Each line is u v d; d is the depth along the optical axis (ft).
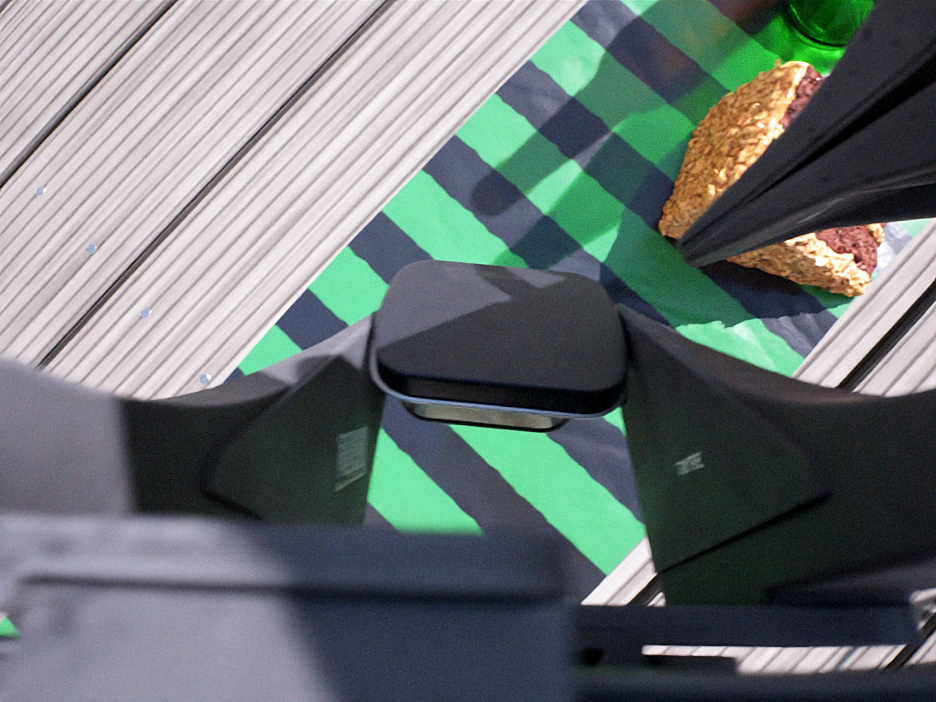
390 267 1.015
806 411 0.187
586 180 0.993
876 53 0.225
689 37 0.998
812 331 0.925
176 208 1.076
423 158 1.030
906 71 0.218
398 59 1.055
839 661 0.874
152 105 1.104
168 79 1.106
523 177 1.005
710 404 0.261
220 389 0.263
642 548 0.924
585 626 0.219
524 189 1.003
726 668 0.179
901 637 0.206
